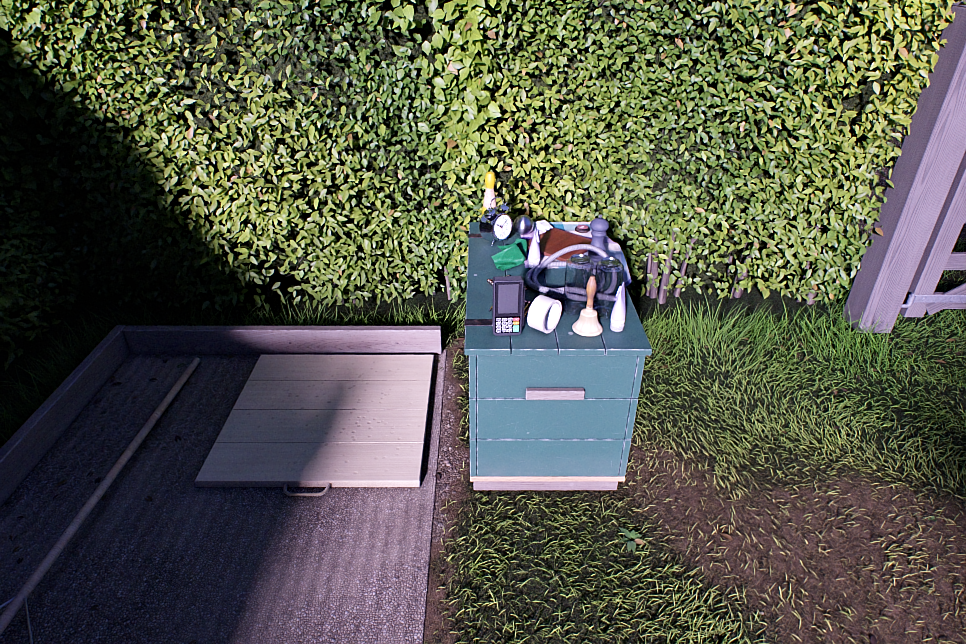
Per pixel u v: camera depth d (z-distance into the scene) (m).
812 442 2.158
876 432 2.203
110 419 2.244
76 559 1.739
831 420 2.257
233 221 2.672
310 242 2.590
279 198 2.422
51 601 1.628
